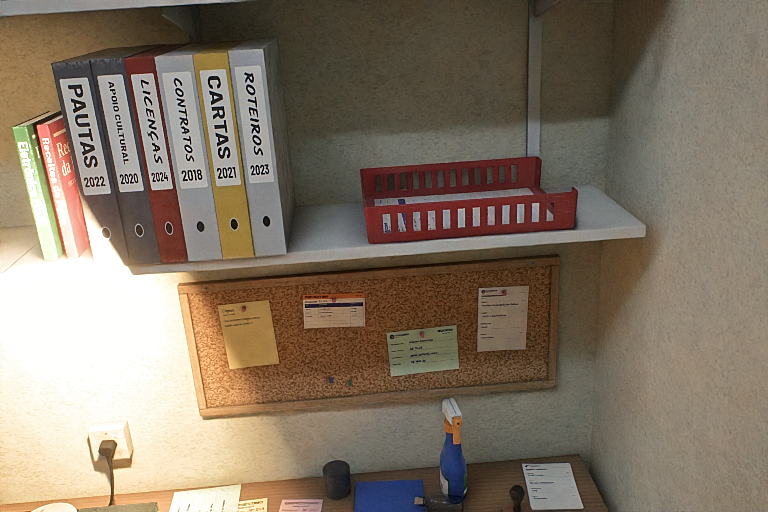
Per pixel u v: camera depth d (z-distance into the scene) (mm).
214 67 1017
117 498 1574
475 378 1539
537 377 1548
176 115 1039
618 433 1448
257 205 1095
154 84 1024
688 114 1047
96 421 1534
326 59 1297
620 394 1419
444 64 1313
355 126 1343
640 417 1323
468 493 1524
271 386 1515
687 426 1129
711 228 1005
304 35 1280
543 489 1518
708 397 1052
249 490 1574
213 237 1108
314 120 1335
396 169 1357
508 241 1150
